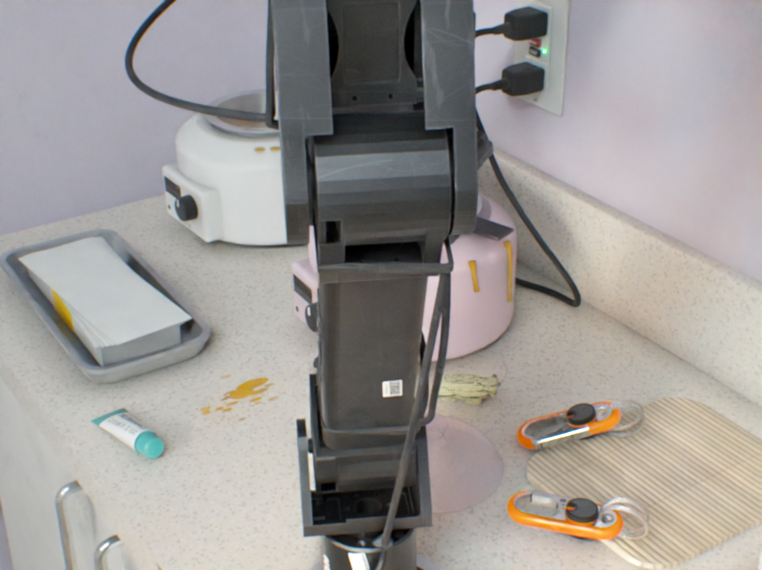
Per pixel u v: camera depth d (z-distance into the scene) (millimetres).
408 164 541
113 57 1353
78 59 1332
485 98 1251
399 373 671
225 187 1238
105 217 1347
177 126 1430
